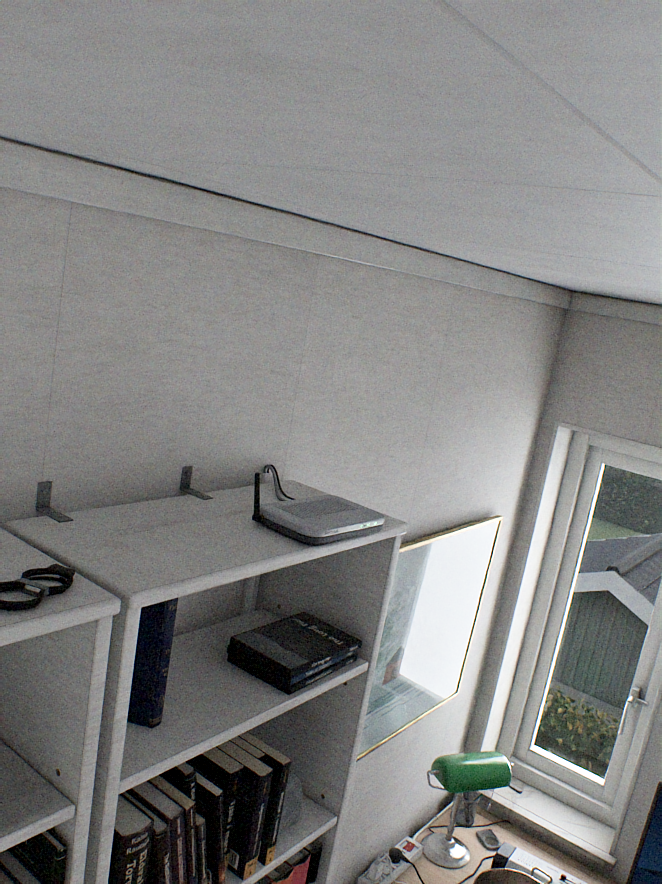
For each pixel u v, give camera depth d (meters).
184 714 1.126
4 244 0.960
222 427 1.354
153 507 1.195
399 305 1.693
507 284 2.048
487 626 2.600
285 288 1.391
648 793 2.360
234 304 1.302
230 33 0.360
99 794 0.943
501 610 2.630
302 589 1.474
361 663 1.377
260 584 1.538
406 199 0.880
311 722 1.478
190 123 0.623
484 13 0.280
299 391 1.497
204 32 0.365
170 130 0.674
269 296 1.364
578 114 0.397
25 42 0.437
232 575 1.007
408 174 0.695
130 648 0.906
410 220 1.117
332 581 1.430
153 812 1.078
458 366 1.975
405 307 1.714
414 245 1.646
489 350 2.091
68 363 1.078
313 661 1.263
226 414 1.354
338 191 0.918
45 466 1.090
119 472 1.199
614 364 2.363
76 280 1.055
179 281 1.197
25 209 0.970
